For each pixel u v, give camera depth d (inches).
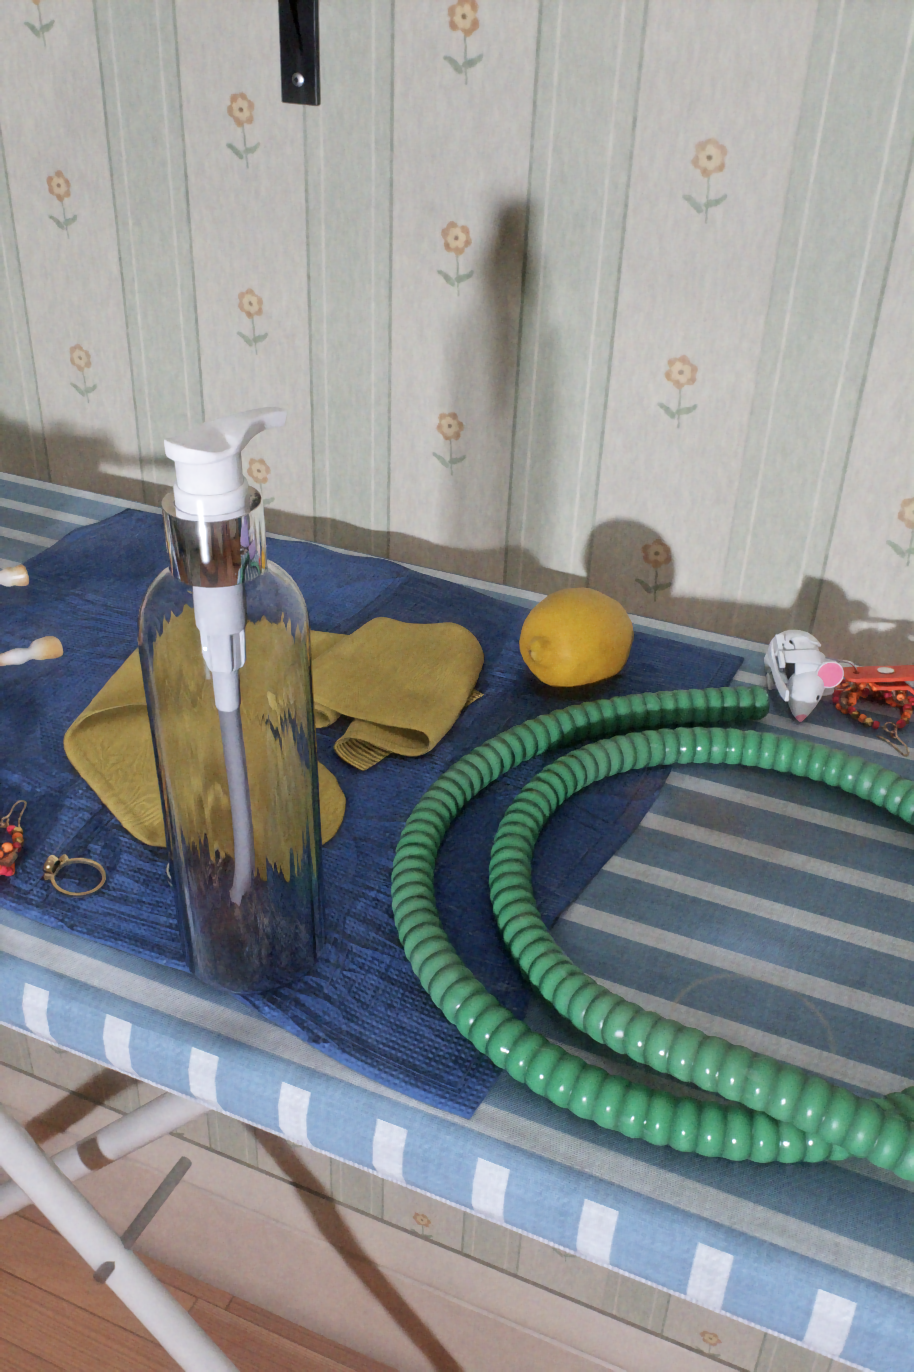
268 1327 48.20
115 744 21.35
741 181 23.28
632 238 24.57
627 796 20.80
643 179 23.96
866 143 22.16
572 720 21.63
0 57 28.25
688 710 22.26
